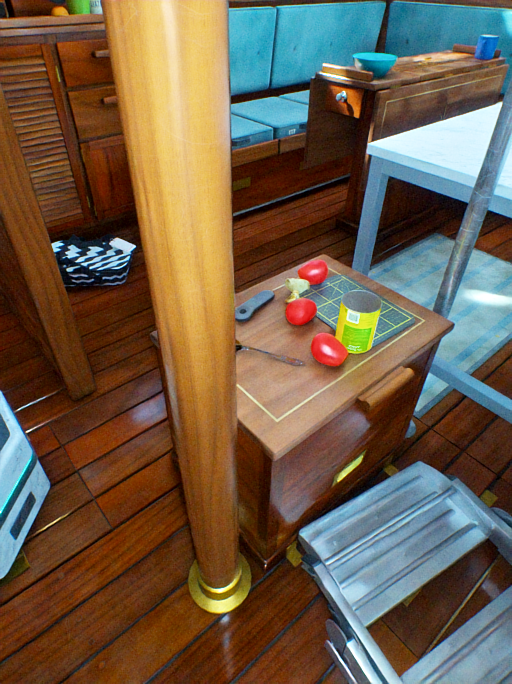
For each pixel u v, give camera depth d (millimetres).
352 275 1110
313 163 2054
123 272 1882
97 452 1264
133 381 1479
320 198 2656
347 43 2978
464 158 1021
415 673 818
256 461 799
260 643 913
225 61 342
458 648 849
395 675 780
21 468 1005
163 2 293
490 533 1024
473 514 1047
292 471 828
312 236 2280
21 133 1779
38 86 1726
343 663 849
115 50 324
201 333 480
